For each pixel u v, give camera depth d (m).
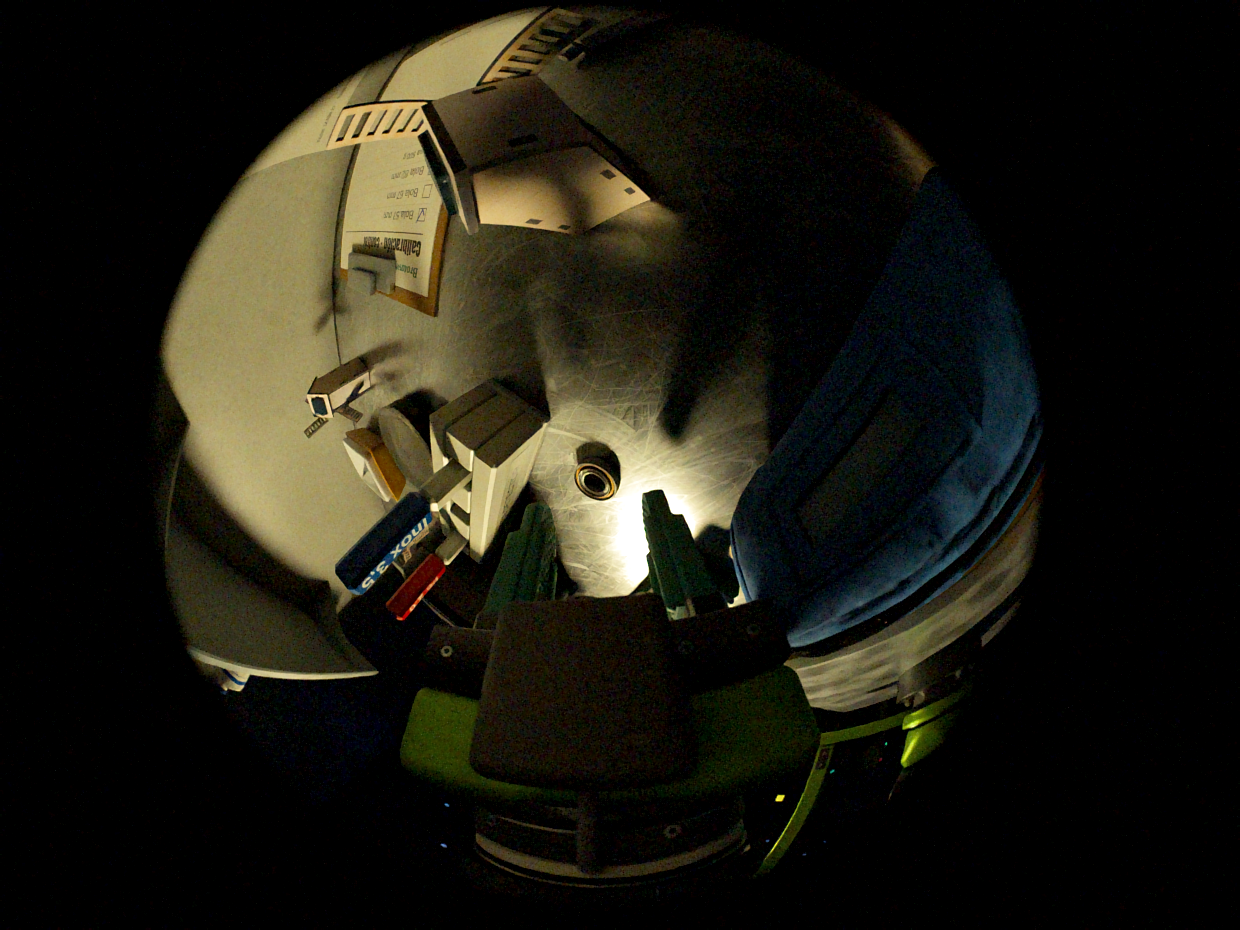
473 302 0.145
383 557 0.101
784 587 0.062
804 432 0.067
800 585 0.055
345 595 0.544
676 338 0.114
